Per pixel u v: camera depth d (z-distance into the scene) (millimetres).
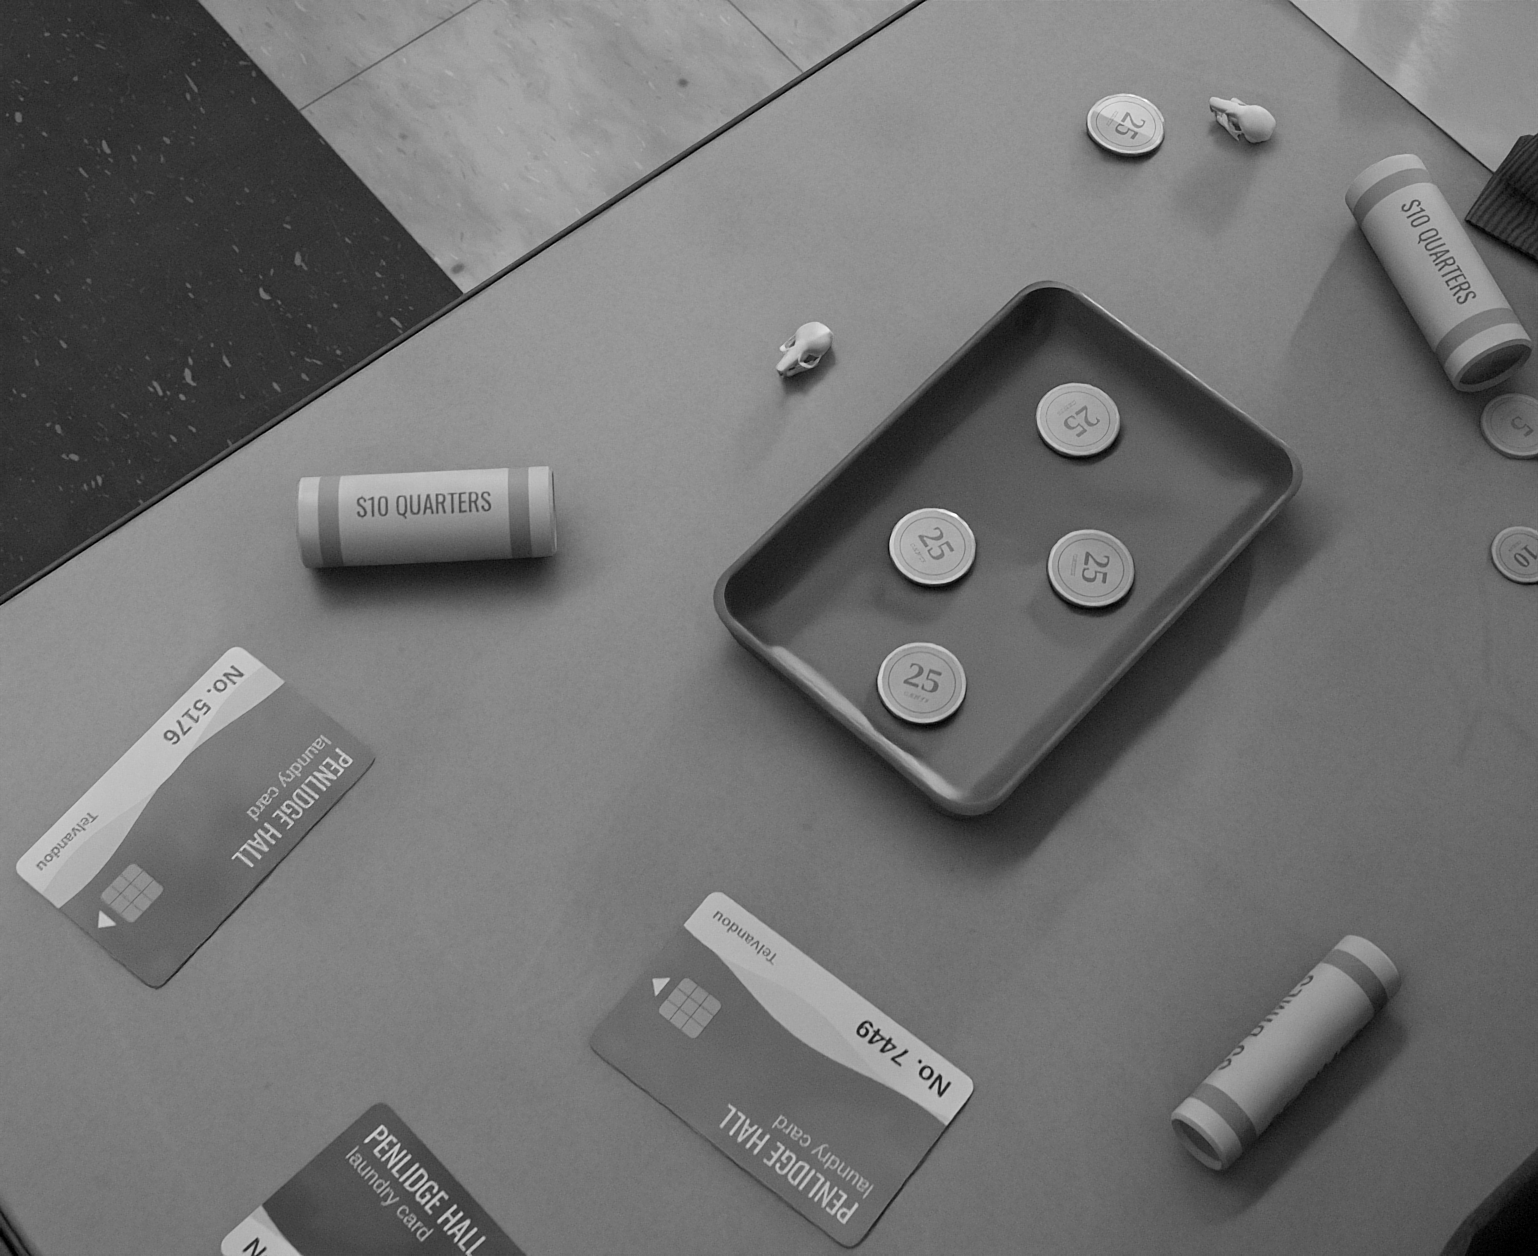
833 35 2060
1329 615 786
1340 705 772
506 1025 727
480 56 2051
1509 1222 587
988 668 775
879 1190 704
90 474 1875
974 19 893
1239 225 853
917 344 832
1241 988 732
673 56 2050
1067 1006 729
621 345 832
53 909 743
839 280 843
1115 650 776
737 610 779
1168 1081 719
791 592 787
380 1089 719
